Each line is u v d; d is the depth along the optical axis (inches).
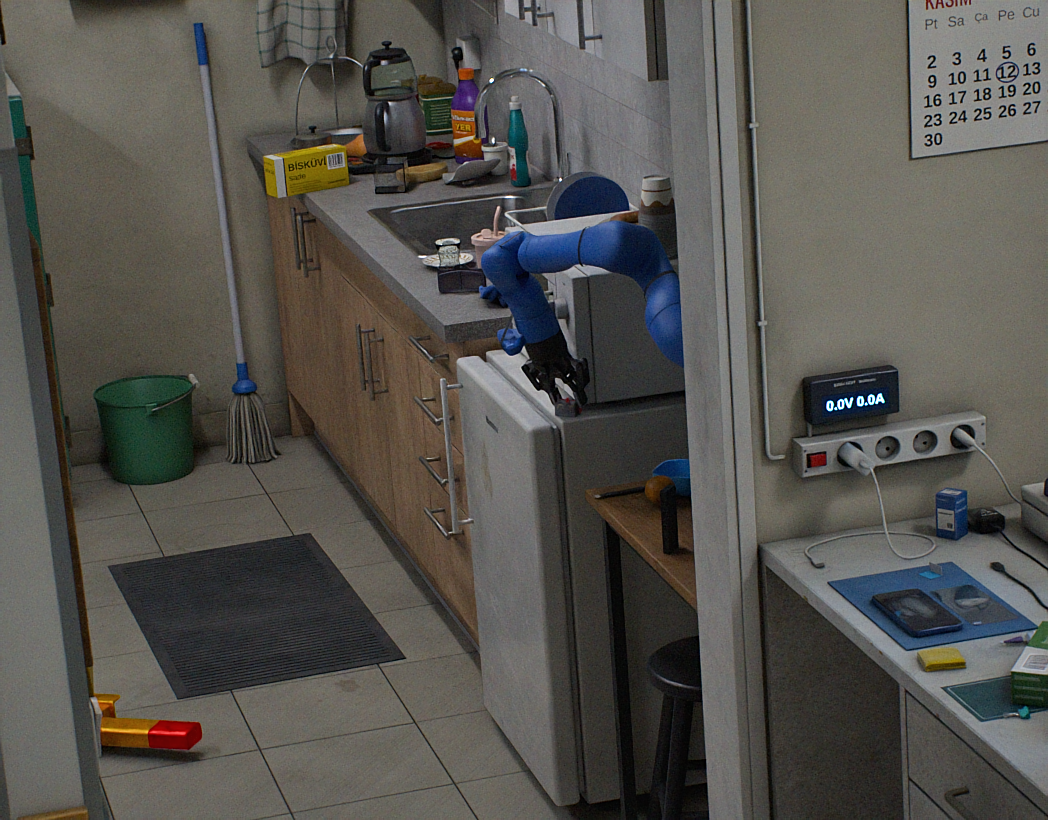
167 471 297.79
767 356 158.59
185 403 297.37
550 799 215.50
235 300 300.64
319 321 283.32
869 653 146.64
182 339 305.60
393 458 256.84
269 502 289.53
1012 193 159.82
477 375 215.12
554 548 204.05
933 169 158.05
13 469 104.76
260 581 266.41
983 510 161.60
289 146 294.04
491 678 225.19
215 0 296.03
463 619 250.06
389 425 256.30
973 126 157.73
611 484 203.82
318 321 283.88
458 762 223.34
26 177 278.27
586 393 202.99
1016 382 163.39
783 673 163.43
